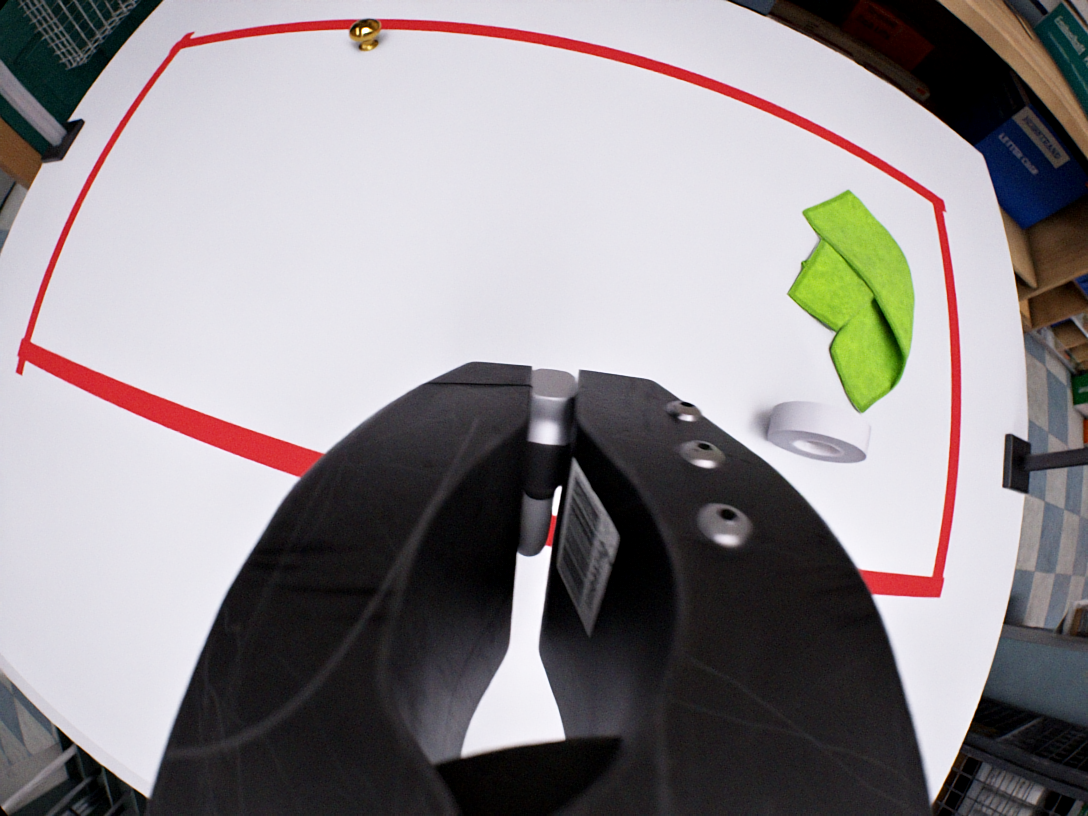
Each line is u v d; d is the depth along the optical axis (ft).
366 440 0.189
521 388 0.260
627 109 1.164
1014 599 3.641
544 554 0.972
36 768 1.508
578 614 0.258
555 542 0.291
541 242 1.072
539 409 0.277
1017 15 1.105
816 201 1.189
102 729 0.728
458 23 1.170
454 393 0.244
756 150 1.192
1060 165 1.600
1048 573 3.779
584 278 1.069
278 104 1.070
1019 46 0.886
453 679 0.227
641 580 0.175
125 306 0.940
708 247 1.117
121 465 0.883
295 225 1.021
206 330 0.961
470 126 1.106
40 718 2.201
